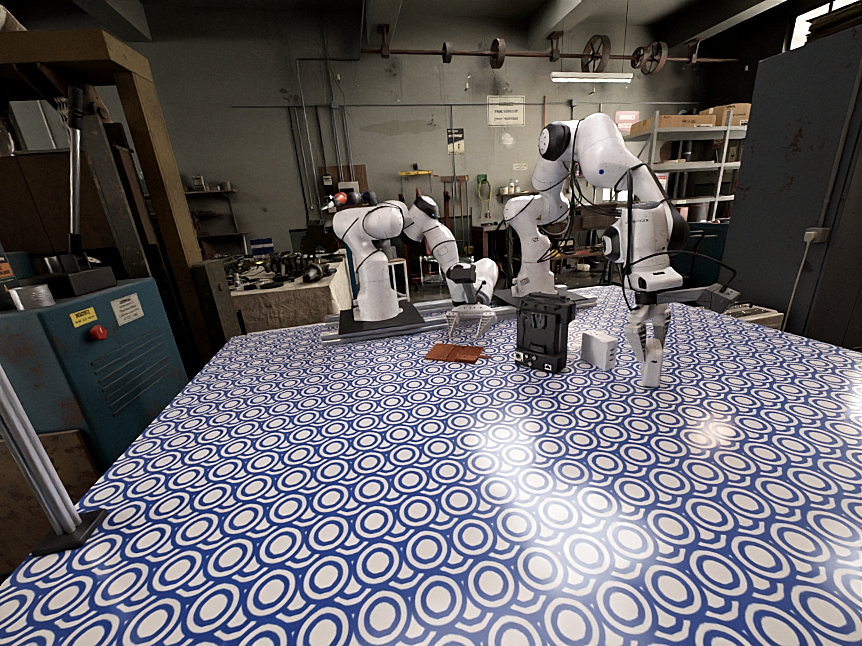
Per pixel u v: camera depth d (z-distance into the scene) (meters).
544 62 5.217
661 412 0.685
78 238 1.068
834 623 0.337
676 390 0.756
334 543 0.462
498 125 5.322
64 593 0.420
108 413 1.075
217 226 4.826
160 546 0.475
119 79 1.267
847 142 1.492
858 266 1.674
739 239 1.976
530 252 1.333
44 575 0.444
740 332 1.030
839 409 0.652
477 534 0.460
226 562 0.446
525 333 0.905
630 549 0.425
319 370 0.985
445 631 0.357
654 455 0.575
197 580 0.425
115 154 1.274
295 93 4.590
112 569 0.446
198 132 4.463
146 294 1.305
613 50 5.406
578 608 0.368
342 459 0.620
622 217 0.744
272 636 0.363
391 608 0.381
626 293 1.519
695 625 0.345
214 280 1.562
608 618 0.357
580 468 0.559
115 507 0.547
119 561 0.457
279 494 0.551
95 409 1.031
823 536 0.421
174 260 1.481
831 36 1.490
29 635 0.377
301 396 0.849
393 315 1.264
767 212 1.823
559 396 0.768
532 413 0.714
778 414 0.652
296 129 4.713
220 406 0.830
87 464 1.028
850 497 0.470
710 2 4.727
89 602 0.407
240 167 4.687
